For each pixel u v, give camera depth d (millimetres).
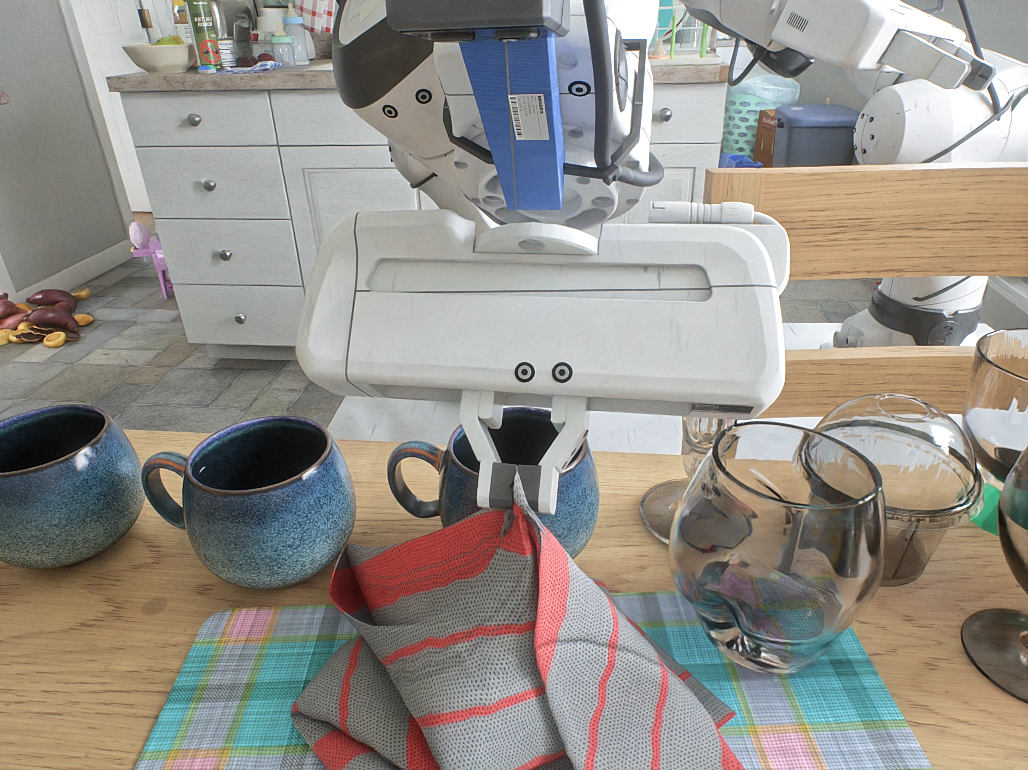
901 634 376
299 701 326
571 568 301
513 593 287
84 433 465
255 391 2234
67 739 333
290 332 2260
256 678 359
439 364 285
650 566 426
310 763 318
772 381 262
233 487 442
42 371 2400
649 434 862
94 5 3759
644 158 300
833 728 326
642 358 272
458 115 273
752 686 348
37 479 388
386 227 295
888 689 346
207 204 2083
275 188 2034
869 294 2832
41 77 2929
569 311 282
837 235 491
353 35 351
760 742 321
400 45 333
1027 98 724
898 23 454
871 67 472
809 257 498
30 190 2894
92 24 3814
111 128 4083
